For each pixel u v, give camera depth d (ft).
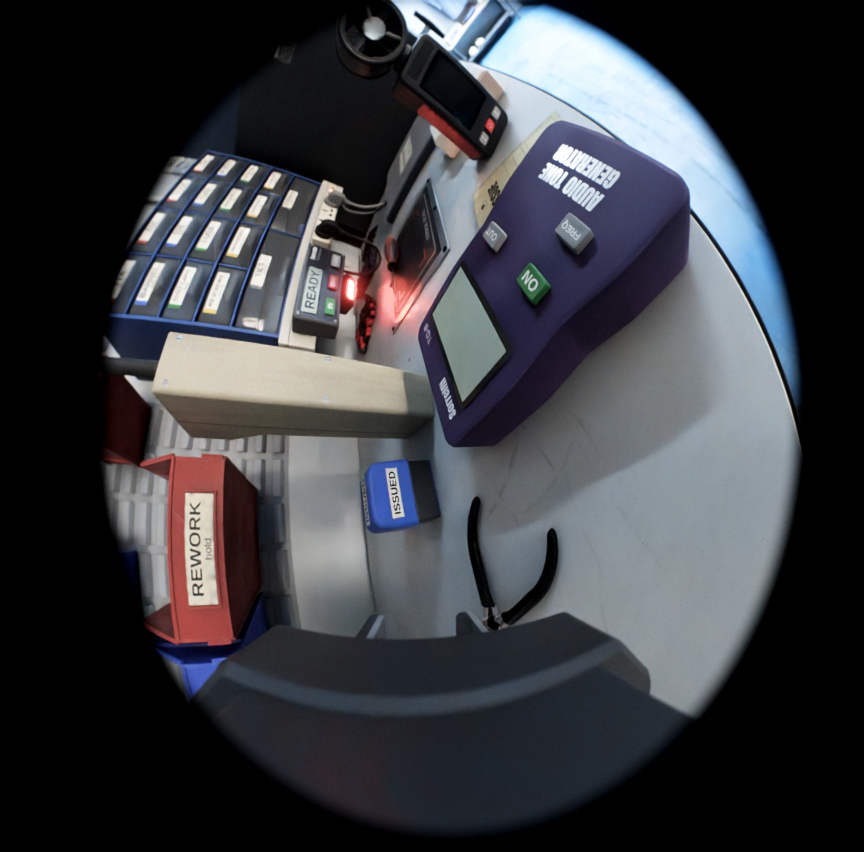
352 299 1.138
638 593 0.268
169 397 0.289
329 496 1.367
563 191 0.260
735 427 0.180
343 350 1.762
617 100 1.925
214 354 0.370
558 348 0.317
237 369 0.404
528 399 0.398
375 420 0.686
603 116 2.211
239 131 0.787
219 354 0.378
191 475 0.413
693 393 0.234
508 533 0.503
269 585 0.940
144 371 0.253
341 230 1.166
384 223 1.495
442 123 0.489
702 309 0.215
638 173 0.175
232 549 0.502
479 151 0.567
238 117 0.702
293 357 0.511
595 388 0.368
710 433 0.211
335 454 1.482
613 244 0.217
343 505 1.410
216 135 0.814
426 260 0.873
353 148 1.301
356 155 1.358
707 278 0.202
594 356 0.370
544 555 0.424
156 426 0.696
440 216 0.813
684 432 0.244
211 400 0.359
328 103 0.938
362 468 1.424
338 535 1.323
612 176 0.199
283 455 1.236
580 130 0.228
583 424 0.384
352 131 1.181
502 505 0.525
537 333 0.312
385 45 0.290
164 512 0.636
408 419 0.740
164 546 0.595
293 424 0.572
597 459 0.358
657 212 0.167
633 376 0.313
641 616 0.255
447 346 0.474
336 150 1.268
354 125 1.146
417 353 0.897
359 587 1.288
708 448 0.212
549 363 0.337
